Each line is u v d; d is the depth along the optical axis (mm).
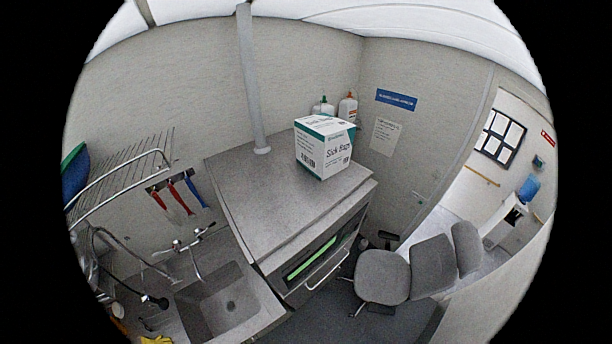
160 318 460
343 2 343
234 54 501
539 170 742
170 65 370
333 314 1210
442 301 1067
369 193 518
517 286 271
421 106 816
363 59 963
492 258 1316
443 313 885
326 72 845
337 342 987
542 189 702
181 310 574
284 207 423
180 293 658
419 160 963
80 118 171
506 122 1077
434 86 704
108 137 300
